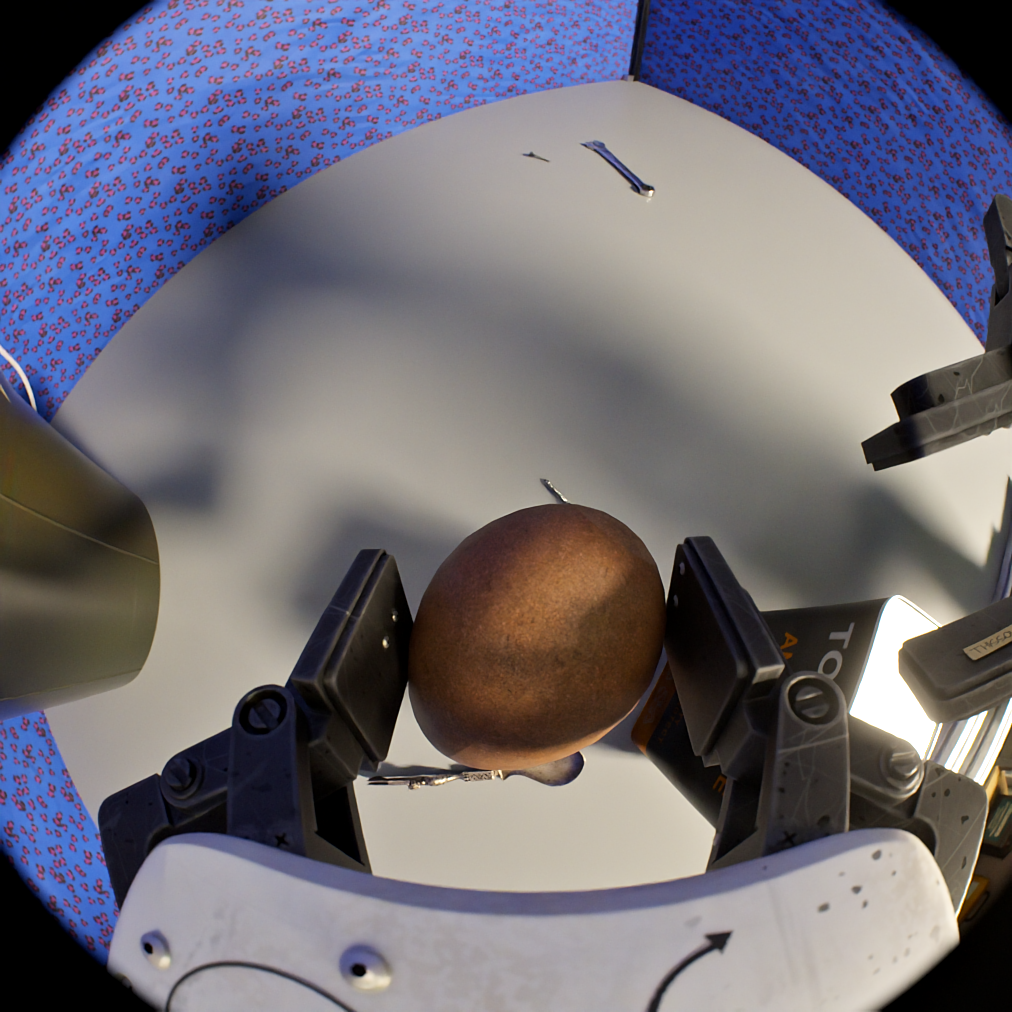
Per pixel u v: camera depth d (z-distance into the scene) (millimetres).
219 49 163
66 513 172
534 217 398
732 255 384
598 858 231
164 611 284
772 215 417
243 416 335
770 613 176
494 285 367
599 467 314
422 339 350
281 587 292
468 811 245
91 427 347
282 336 360
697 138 482
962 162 176
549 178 424
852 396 333
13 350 223
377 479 314
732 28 306
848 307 370
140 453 330
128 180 233
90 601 189
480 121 488
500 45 398
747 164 463
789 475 310
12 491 113
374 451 321
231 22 133
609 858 230
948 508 297
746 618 60
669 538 298
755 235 399
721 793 126
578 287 365
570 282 367
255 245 412
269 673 273
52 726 231
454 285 368
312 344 354
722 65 409
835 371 341
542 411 327
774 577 287
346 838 50
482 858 233
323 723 56
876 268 401
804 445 318
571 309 357
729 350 344
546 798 248
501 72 459
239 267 401
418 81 406
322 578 294
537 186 418
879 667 93
